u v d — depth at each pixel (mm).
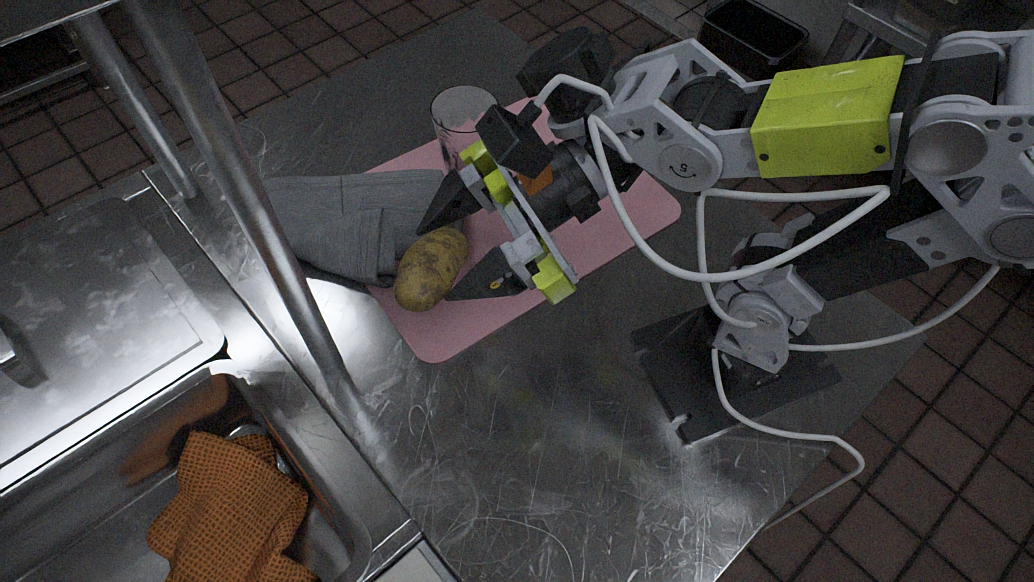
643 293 689
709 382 625
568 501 567
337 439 589
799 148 387
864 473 1518
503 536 549
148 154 1972
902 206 418
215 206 730
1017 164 327
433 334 648
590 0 2500
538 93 466
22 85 1949
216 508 616
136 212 721
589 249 714
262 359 629
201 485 637
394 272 666
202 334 633
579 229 729
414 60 882
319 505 646
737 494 576
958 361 1693
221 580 583
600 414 612
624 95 460
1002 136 320
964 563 1416
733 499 574
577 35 450
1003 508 1486
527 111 440
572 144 486
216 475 640
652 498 571
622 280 698
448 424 601
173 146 679
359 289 677
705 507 569
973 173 342
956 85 345
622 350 651
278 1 2416
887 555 1419
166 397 600
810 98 389
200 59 325
